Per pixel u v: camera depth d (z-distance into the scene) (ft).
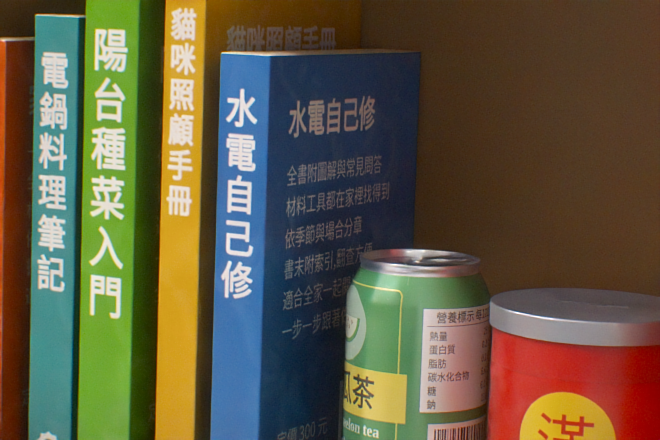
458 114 3.345
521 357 2.550
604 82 3.205
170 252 2.785
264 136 2.665
